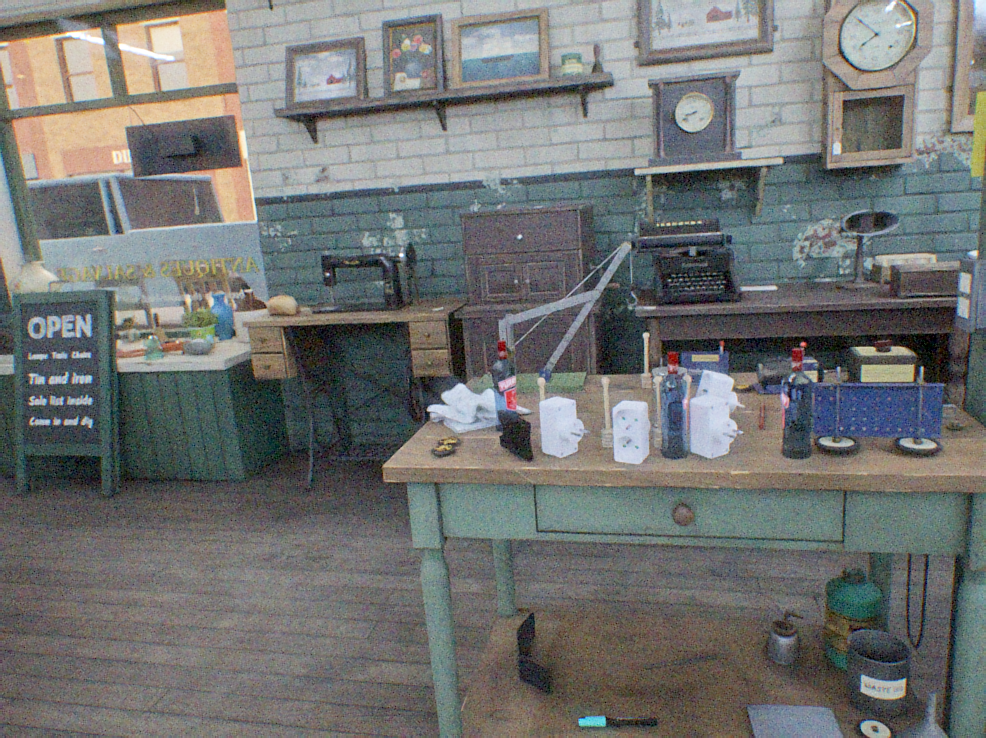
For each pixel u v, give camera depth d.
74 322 3.158
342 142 3.153
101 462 3.125
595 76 2.758
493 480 1.067
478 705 1.383
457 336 2.856
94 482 3.330
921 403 0.993
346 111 3.063
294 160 3.220
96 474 3.365
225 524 2.767
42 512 3.018
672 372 1.026
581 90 2.803
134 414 3.239
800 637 1.519
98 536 2.742
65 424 3.172
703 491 1.044
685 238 2.682
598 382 1.497
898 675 1.260
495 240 2.495
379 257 2.930
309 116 3.102
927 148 2.686
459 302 2.986
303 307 3.191
